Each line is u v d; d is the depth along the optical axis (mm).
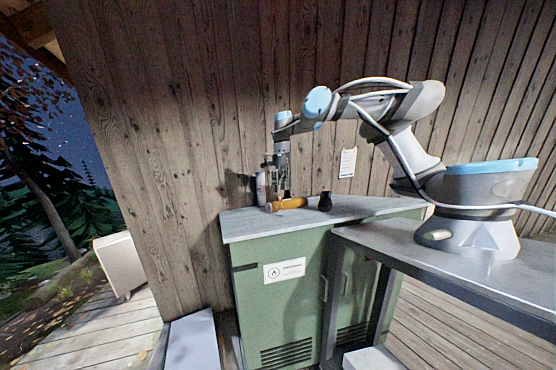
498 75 1033
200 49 726
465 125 1106
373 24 815
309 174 1015
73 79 689
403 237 385
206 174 905
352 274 622
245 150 894
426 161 354
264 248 514
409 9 830
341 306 670
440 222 314
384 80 274
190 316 1045
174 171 871
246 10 719
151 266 1019
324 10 768
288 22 759
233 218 711
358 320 721
